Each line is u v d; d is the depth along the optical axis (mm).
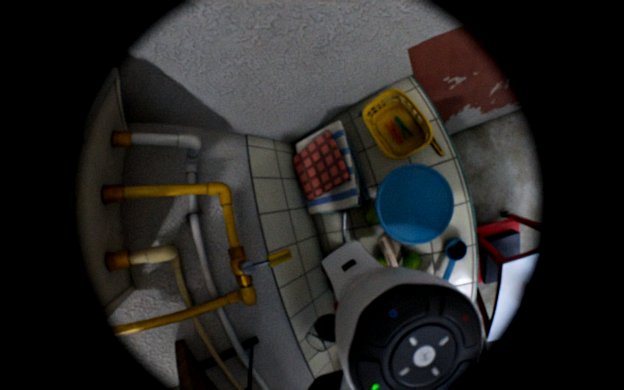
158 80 143
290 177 524
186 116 267
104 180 95
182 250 241
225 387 156
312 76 277
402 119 316
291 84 290
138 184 195
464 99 349
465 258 230
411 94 287
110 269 80
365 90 345
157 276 185
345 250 202
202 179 313
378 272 92
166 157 252
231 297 242
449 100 373
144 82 126
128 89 113
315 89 321
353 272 177
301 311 394
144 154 210
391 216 261
